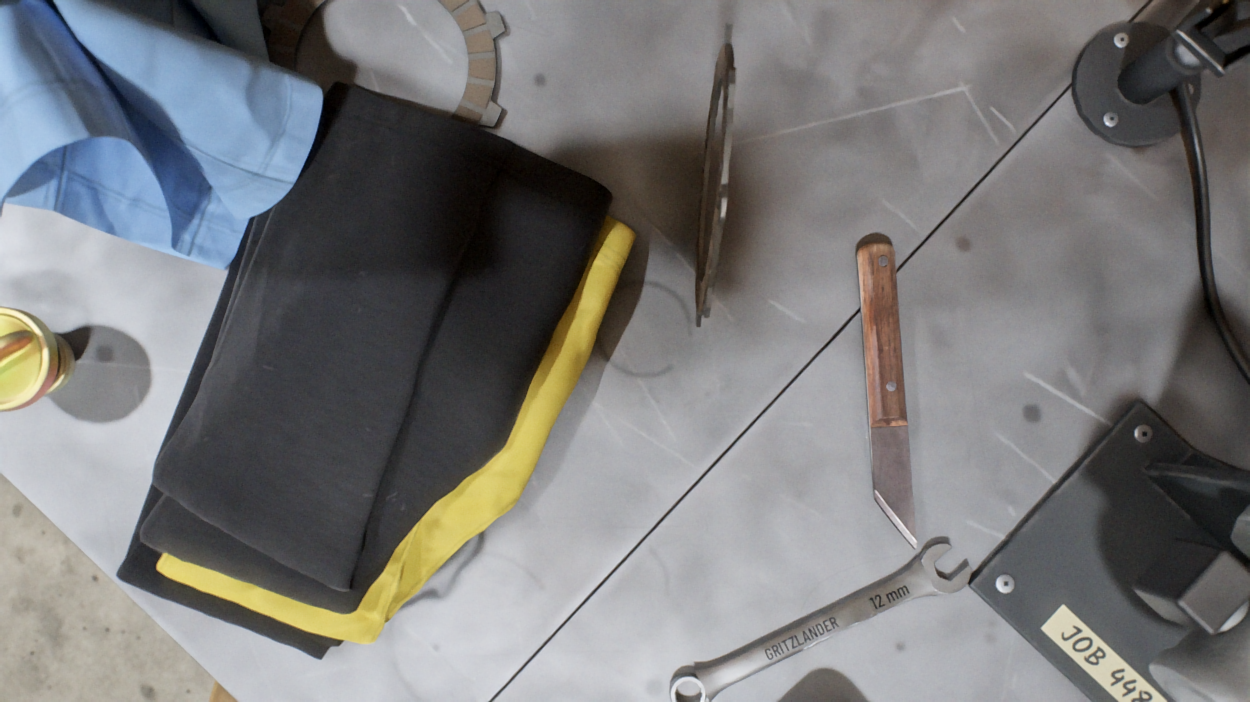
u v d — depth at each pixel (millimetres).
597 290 475
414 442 466
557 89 497
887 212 495
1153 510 483
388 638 486
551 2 499
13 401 453
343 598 458
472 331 468
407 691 485
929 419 491
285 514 455
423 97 497
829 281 493
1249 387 491
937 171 495
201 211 489
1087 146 496
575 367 478
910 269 493
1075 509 483
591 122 496
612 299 493
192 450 461
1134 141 490
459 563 488
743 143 496
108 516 489
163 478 460
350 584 456
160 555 482
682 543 488
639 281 493
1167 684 412
